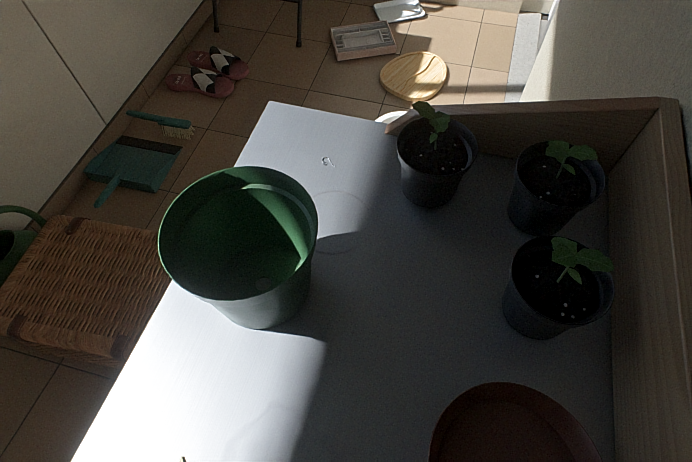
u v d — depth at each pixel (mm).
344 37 1942
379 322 379
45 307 1072
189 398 350
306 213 345
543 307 330
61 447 1125
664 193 338
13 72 1244
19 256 1212
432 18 2020
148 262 1130
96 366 1227
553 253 290
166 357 367
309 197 331
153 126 1698
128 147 1637
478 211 437
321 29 1993
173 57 1868
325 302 390
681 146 358
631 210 385
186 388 354
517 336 371
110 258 1137
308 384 354
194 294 291
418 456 326
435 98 1752
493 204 441
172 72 1857
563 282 335
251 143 489
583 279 339
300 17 1854
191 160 1606
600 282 340
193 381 357
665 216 329
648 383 302
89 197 1527
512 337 371
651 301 321
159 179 1534
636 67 505
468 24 1992
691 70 385
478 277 400
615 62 578
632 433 308
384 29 1946
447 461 322
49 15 1310
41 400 1184
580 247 347
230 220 381
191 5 1930
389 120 1348
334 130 497
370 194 450
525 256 353
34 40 1282
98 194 1533
